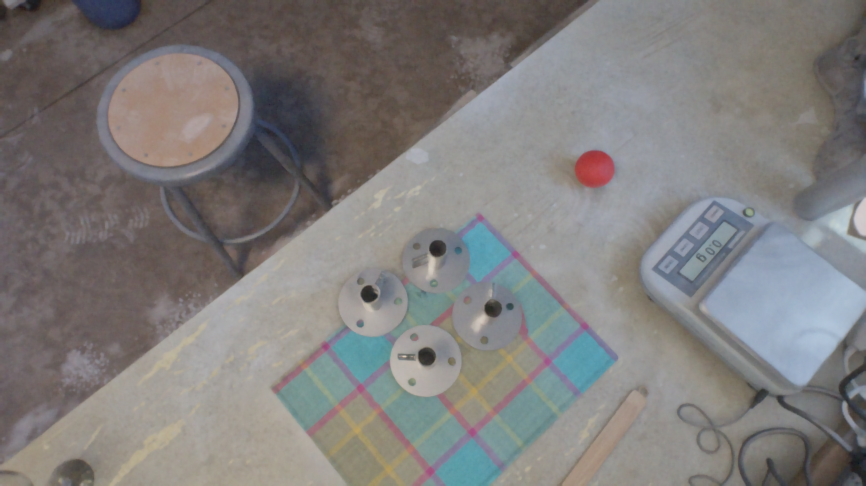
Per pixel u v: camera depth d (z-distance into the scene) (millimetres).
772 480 734
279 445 735
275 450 733
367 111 1910
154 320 1692
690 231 785
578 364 771
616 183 852
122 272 1733
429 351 760
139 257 1747
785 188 855
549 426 749
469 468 730
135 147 1203
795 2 955
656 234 830
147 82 1249
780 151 873
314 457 732
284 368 764
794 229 836
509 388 760
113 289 1717
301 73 1948
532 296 798
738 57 921
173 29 1989
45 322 1684
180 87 1247
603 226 832
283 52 1971
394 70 1959
